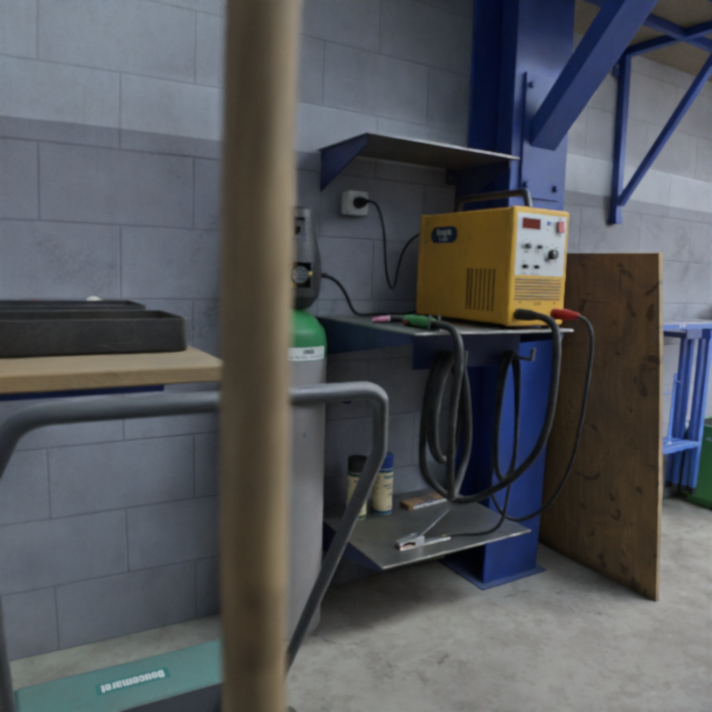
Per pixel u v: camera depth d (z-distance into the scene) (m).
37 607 1.652
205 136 1.714
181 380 0.694
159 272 1.703
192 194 1.719
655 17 2.151
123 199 1.629
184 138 1.686
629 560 2.134
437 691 1.594
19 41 1.455
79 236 1.587
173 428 1.781
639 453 2.014
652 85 2.634
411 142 1.731
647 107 2.635
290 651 1.130
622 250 2.669
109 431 1.691
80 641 1.723
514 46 1.934
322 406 1.767
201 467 1.840
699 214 2.927
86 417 0.582
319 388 0.708
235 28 0.179
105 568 1.734
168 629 1.831
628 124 2.586
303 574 1.778
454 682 1.632
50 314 0.869
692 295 2.981
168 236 1.702
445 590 2.127
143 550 1.783
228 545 0.202
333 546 0.954
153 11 1.599
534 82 1.951
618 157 2.539
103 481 1.700
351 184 1.964
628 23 1.719
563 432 2.298
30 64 1.474
